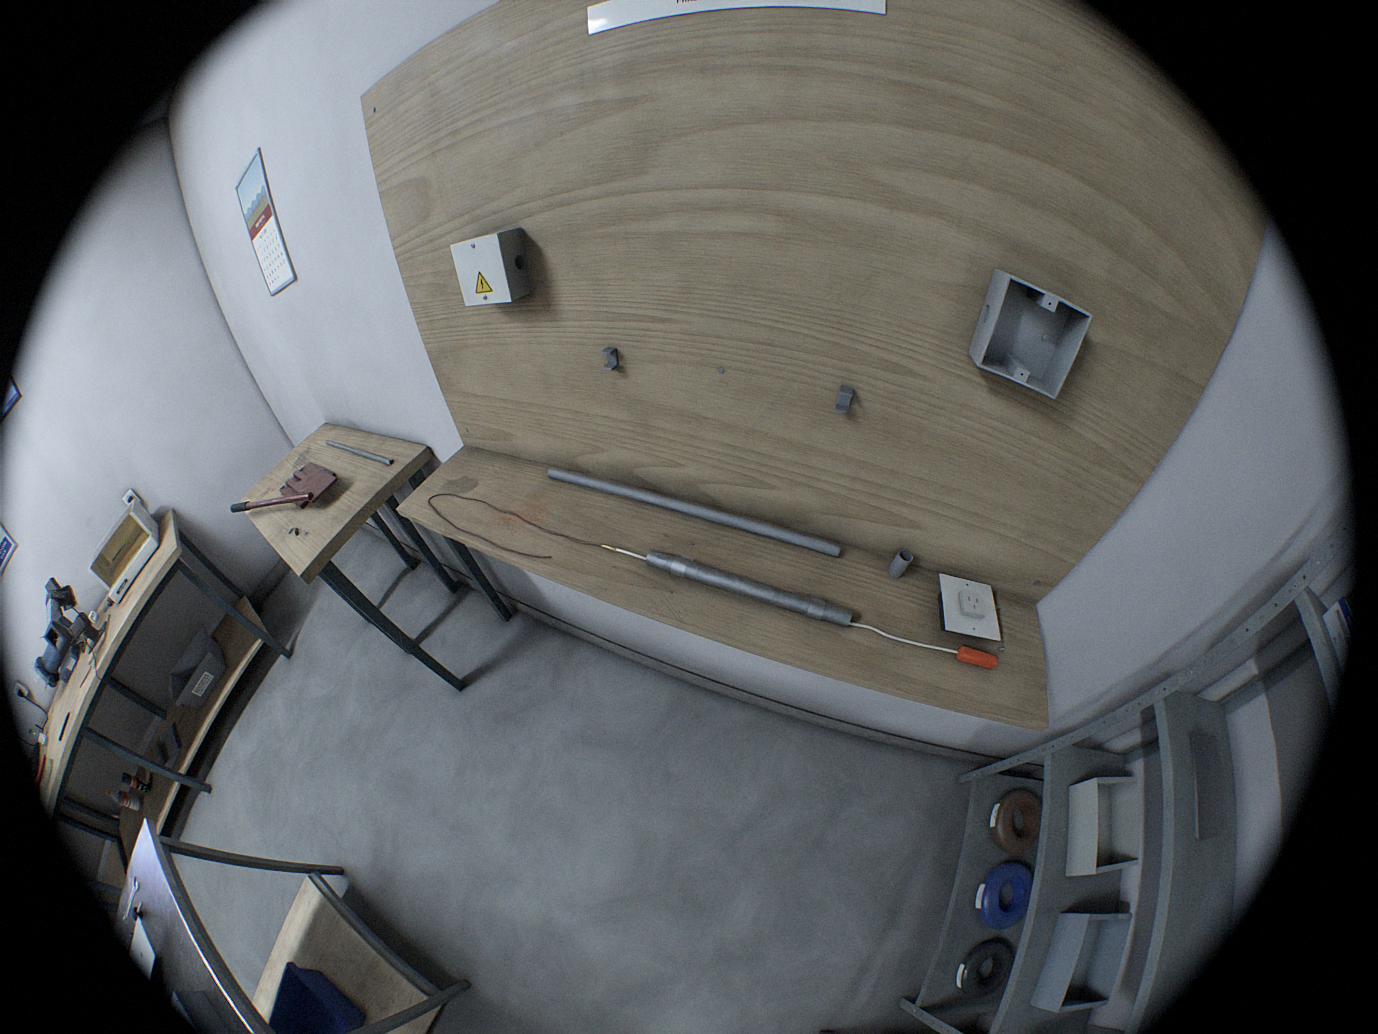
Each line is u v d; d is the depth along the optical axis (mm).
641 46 181
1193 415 180
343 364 817
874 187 238
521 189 347
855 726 1159
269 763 1015
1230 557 206
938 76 122
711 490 631
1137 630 409
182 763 723
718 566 574
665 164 289
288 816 883
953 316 295
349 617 1580
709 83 205
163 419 786
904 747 1161
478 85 227
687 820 1071
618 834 1041
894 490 484
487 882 894
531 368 580
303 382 1011
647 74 208
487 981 642
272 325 816
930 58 111
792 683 1095
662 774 1178
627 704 1350
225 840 680
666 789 1143
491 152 308
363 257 511
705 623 513
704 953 763
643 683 1404
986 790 907
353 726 1216
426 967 630
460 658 1463
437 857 927
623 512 654
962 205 210
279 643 1343
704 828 1051
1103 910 294
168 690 913
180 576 1036
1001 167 161
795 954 734
